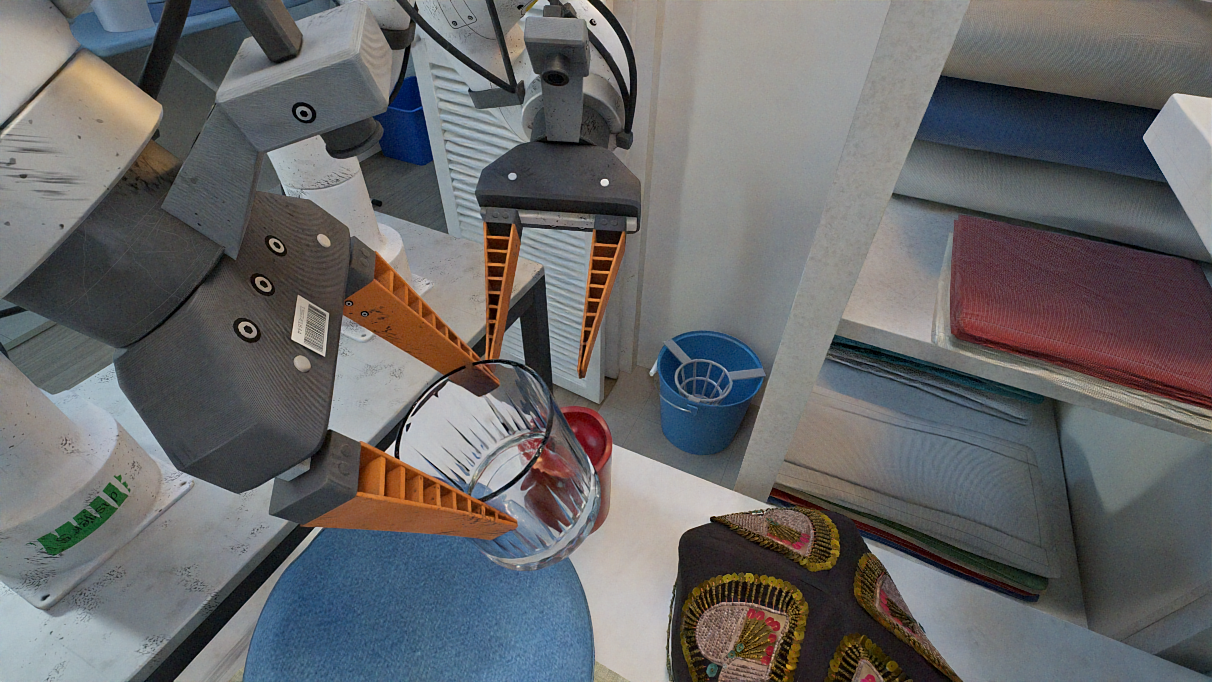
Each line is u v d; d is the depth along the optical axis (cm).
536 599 35.7
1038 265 45.0
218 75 221.2
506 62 41.8
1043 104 48.8
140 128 14.4
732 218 142.9
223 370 15.7
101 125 13.5
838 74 112.9
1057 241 47.8
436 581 34.6
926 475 66.9
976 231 48.7
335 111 13.7
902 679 33.3
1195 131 20.9
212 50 216.5
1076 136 47.4
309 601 33.5
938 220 54.5
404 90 305.3
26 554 42.3
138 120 14.4
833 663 33.4
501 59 45.3
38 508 41.4
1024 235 48.3
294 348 17.8
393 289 27.7
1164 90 42.5
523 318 82.5
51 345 192.4
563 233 142.0
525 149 39.1
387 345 65.5
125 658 41.0
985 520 62.9
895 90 29.4
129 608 43.6
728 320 164.2
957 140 50.6
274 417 16.1
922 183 54.0
